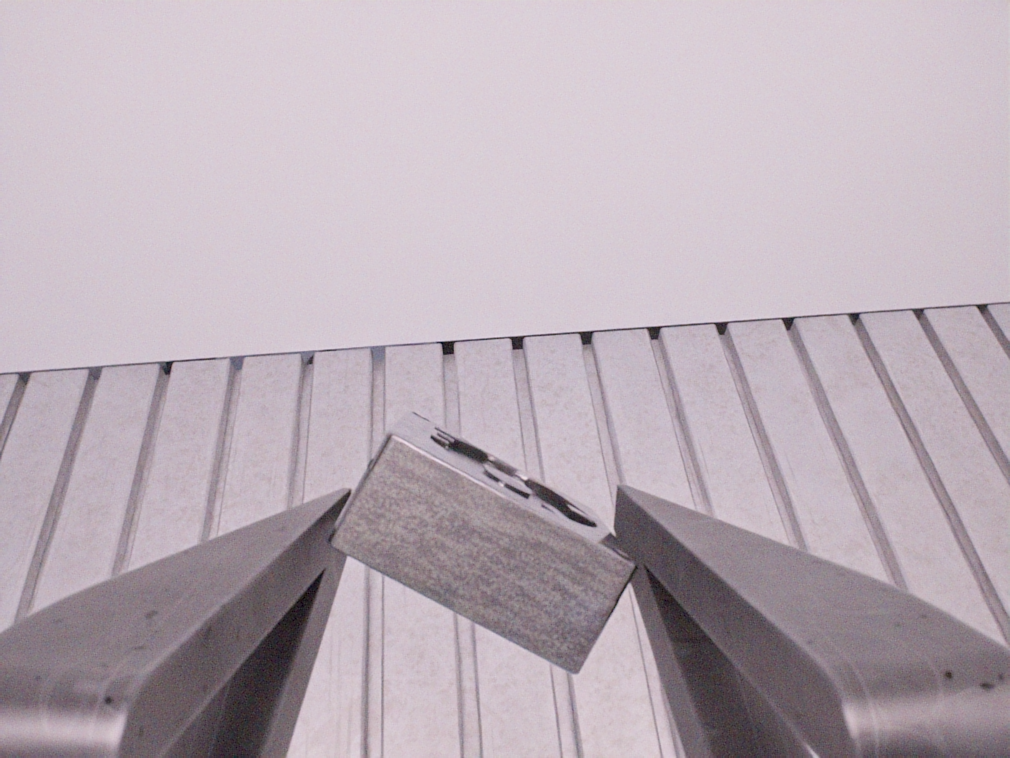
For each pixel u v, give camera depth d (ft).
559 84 1.214
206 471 1.475
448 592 0.389
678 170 1.365
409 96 1.208
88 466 1.484
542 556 0.390
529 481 0.526
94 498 1.441
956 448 1.490
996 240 1.569
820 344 1.657
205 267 1.448
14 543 1.384
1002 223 1.533
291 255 1.443
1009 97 1.299
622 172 1.358
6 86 1.134
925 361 1.625
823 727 0.235
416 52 1.152
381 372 1.672
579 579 0.392
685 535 0.366
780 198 1.435
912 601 0.279
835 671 0.233
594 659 1.249
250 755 0.334
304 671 0.387
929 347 1.649
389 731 1.183
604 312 1.642
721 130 1.306
